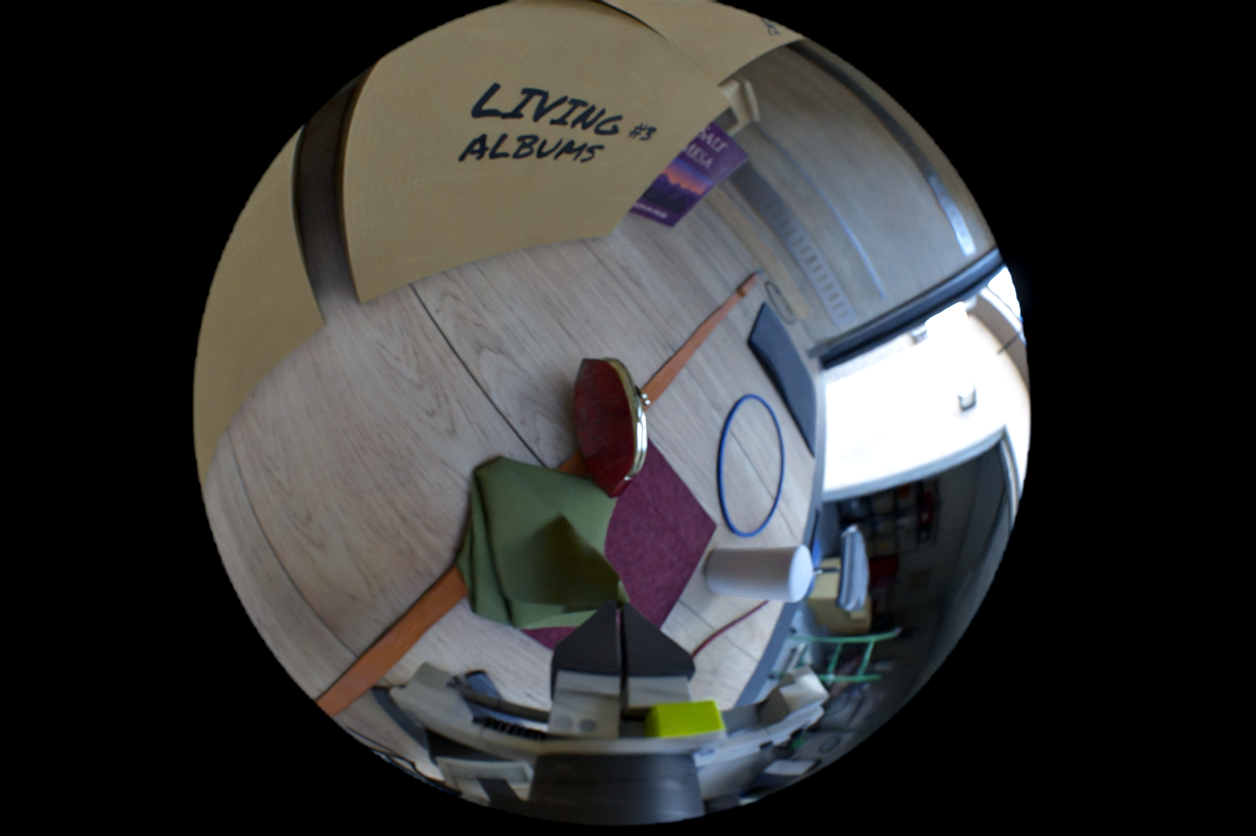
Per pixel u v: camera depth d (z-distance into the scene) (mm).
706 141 346
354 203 98
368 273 168
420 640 135
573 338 321
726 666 279
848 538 1031
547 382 284
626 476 218
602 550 248
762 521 420
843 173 571
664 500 312
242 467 72
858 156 457
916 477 1134
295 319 119
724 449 414
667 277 494
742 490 410
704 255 659
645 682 66
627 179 301
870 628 3446
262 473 92
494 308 276
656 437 342
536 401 271
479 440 228
